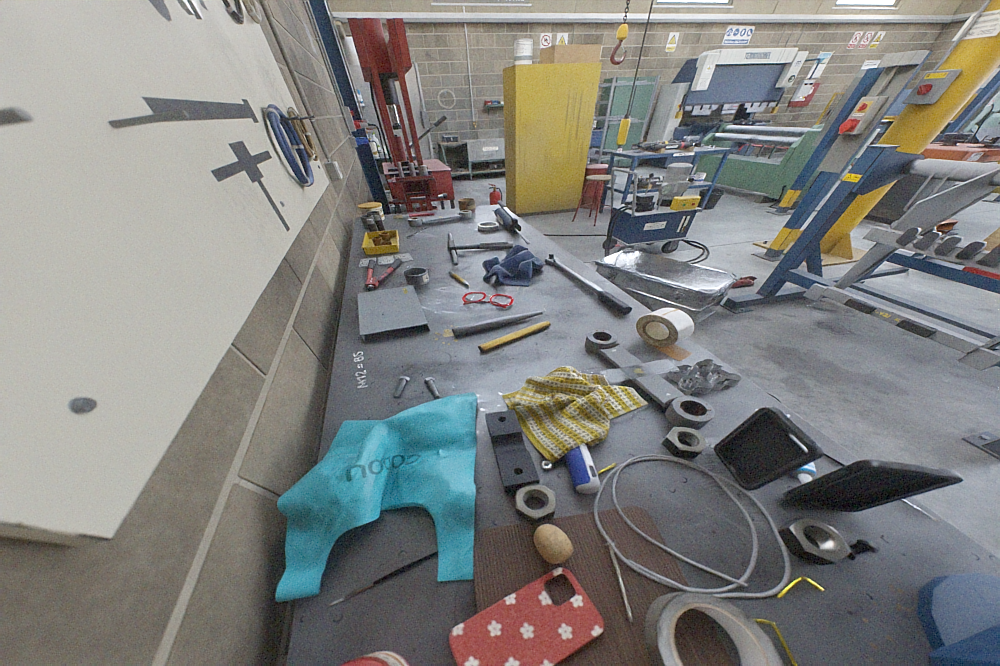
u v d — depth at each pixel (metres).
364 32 1.375
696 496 0.462
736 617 0.319
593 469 0.469
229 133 0.582
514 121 3.563
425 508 0.433
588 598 0.362
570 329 0.815
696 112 6.358
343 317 0.903
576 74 3.334
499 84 6.074
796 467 0.379
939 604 0.342
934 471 0.329
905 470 0.331
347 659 0.336
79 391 0.231
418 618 0.361
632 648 0.334
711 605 0.327
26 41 0.266
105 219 0.290
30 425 0.200
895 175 1.650
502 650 0.329
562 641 0.333
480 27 5.429
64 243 0.250
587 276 1.062
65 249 0.249
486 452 0.533
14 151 0.234
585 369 0.691
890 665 0.319
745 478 0.471
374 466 0.453
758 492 0.463
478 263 1.183
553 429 0.548
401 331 0.835
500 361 0.722
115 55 0.360
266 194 0.667
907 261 2.073
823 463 0.496
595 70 3.344
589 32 5.801
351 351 0.772
